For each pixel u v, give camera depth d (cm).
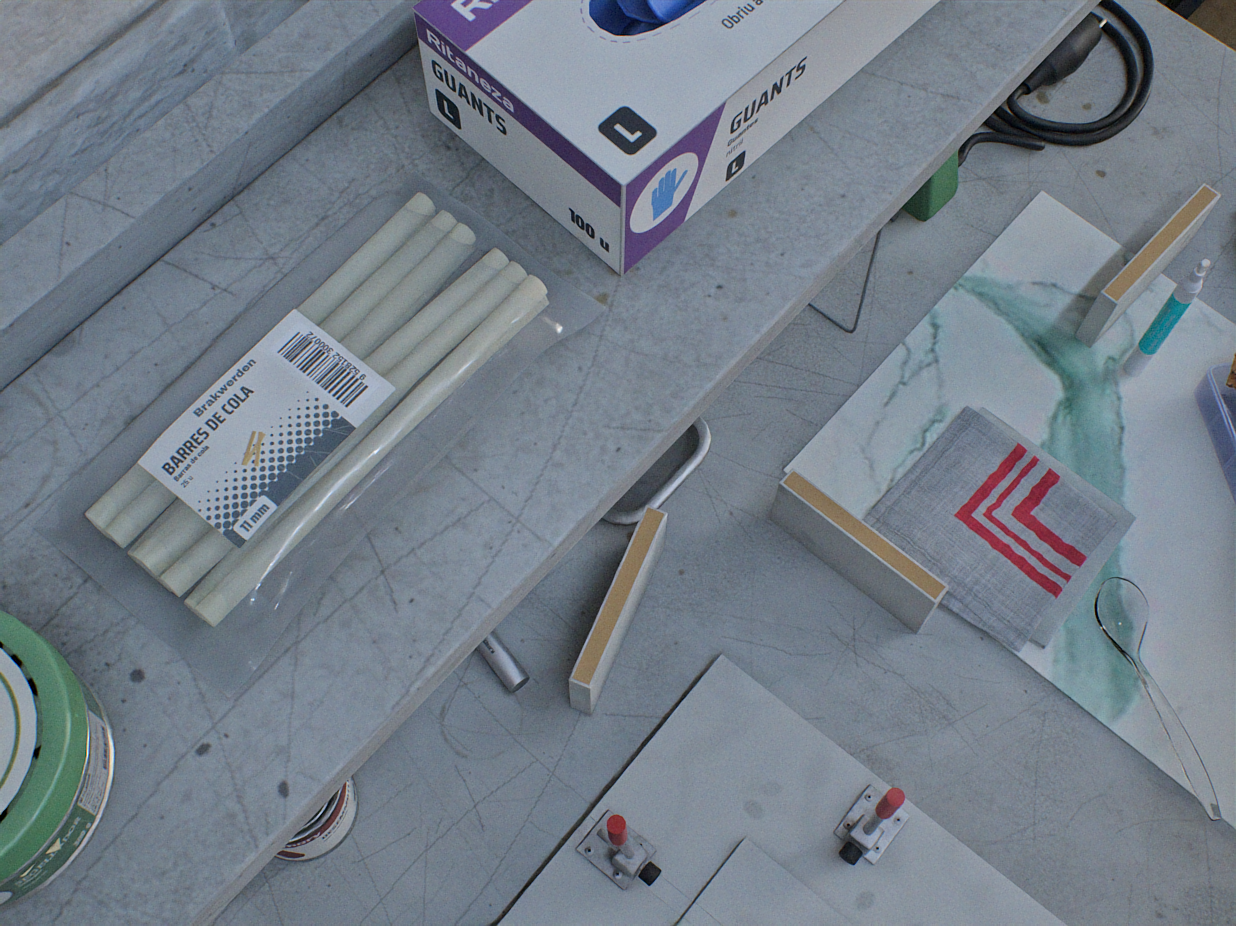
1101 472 111.6
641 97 59.6
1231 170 123.4
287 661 56.8
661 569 107.7
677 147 59.2
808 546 108.1
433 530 59.1
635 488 109.8
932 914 97.0
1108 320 112.1
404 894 98.0
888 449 111.8
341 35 65.1
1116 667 105.5
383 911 97.6
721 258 64.6
